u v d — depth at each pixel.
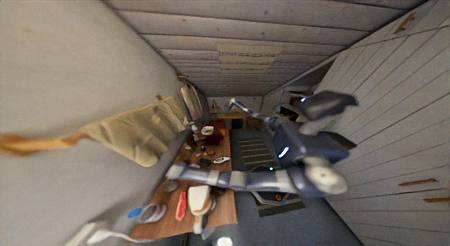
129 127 0.333
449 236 0.437
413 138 0.498
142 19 0.465
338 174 0.257
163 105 0.536
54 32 0.265
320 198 1.077
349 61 0.717
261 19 0.493
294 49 0.733
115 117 0.309
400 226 0.566
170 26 0.506
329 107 0.250
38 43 0.240
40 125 0.232
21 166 0.206
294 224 0.884
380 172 0.622
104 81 0.365
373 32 0.609
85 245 0.262
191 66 0.900
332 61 0.885
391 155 0.572
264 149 1.810
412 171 0.511
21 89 0.214
